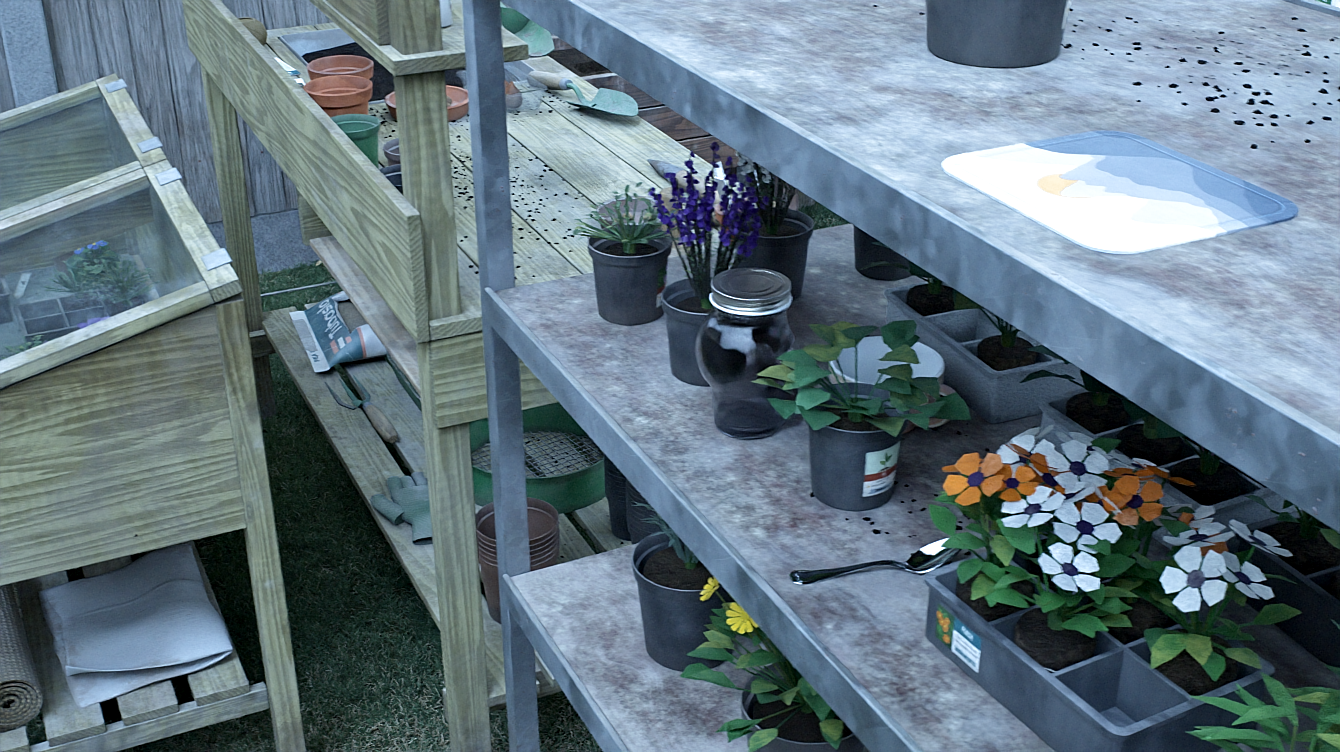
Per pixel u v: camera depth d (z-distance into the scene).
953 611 1.144
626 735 1.668
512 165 2.506
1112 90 1.138
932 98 1.122
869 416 1.300
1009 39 1.174
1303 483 0.694
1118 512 1.066
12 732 2.301
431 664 2.738
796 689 1.442
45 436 2.064
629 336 1.652
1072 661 1.079
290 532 3.107
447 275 1.978
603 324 1.678
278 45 3.132
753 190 1.492
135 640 2.441
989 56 1.183
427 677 2.695
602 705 1.711
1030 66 1.192
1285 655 1.169
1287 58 1.211
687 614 1.716
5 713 2.290
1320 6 1.335
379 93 2.896
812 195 1.038
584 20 1.331
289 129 2.433
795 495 1.370
